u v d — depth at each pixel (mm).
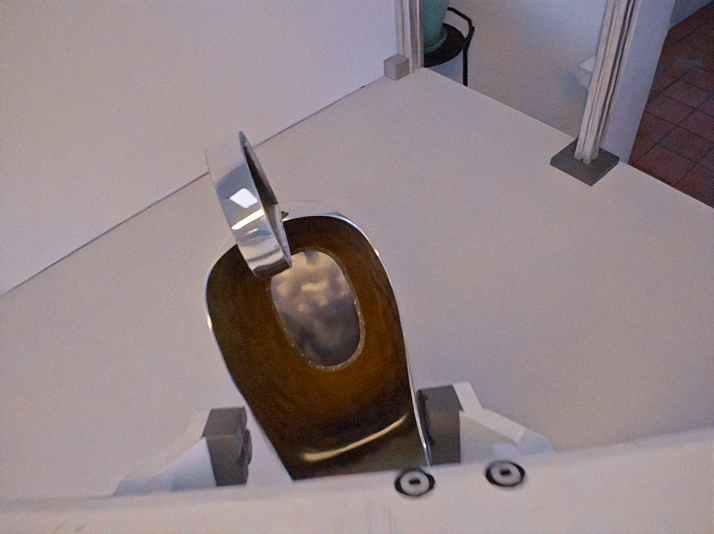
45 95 526
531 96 1141
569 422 442
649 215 584
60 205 601
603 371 469
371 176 674
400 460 158
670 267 534
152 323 558
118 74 565
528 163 660
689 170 1750
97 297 591
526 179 642
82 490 446
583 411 447
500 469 106
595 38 944
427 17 961
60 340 556
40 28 489
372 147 712
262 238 121
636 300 513
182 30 585
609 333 493
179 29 582
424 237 597
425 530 94
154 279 599
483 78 1222
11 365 541
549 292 531
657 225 573
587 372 470
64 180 589
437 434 145
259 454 454
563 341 493
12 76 495
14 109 513
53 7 486
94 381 518
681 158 1789
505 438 129
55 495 445
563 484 100
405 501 101
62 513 104
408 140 714
